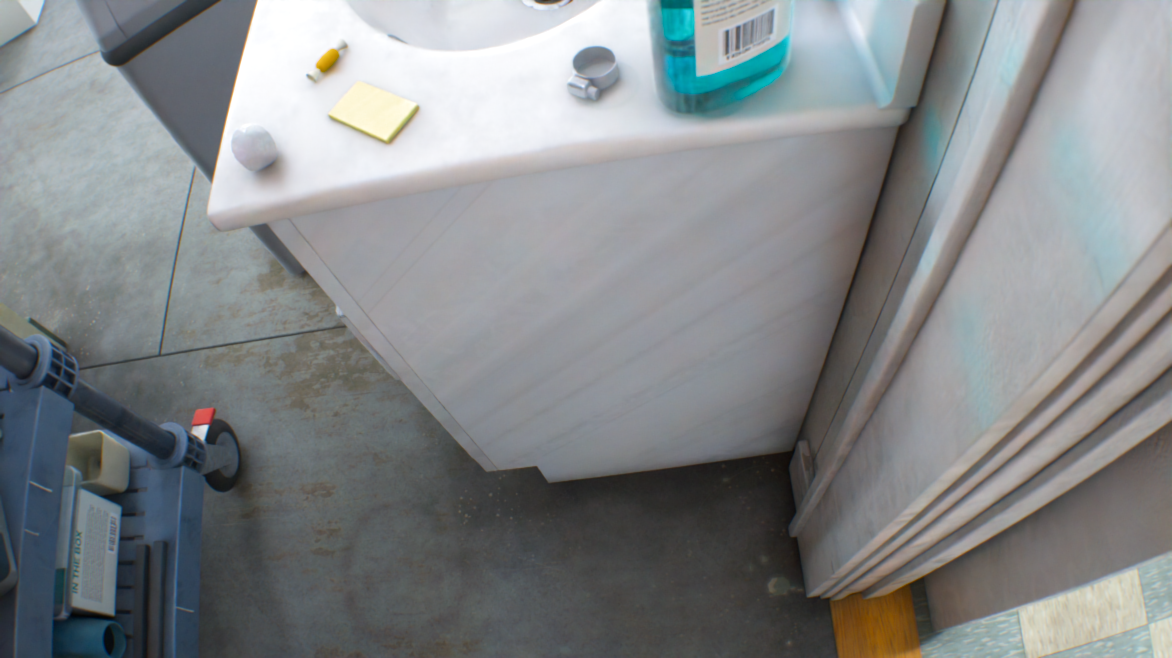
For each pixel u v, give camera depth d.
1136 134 0.216
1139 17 0.197
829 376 0.863
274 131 0.527
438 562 1.168
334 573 1.180
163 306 1.453
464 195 0.534
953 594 0.918
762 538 1.119
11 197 1.699
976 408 0.399
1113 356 0.293
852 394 0.765
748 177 0.543
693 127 0.476
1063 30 0.247
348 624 1.142
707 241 0.616
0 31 2.015
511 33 0.719
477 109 0.506
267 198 0.500
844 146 0.518
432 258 0.602
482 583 1.146
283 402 1.322
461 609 1.132
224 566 1.206
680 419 0.988
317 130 0.520
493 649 1.101
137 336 1.432
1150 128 0.207
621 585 1.118
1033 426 0.374
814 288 0.702
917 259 0.521
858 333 0.712
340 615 1.149
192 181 1.592
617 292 0.678
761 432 1.070
